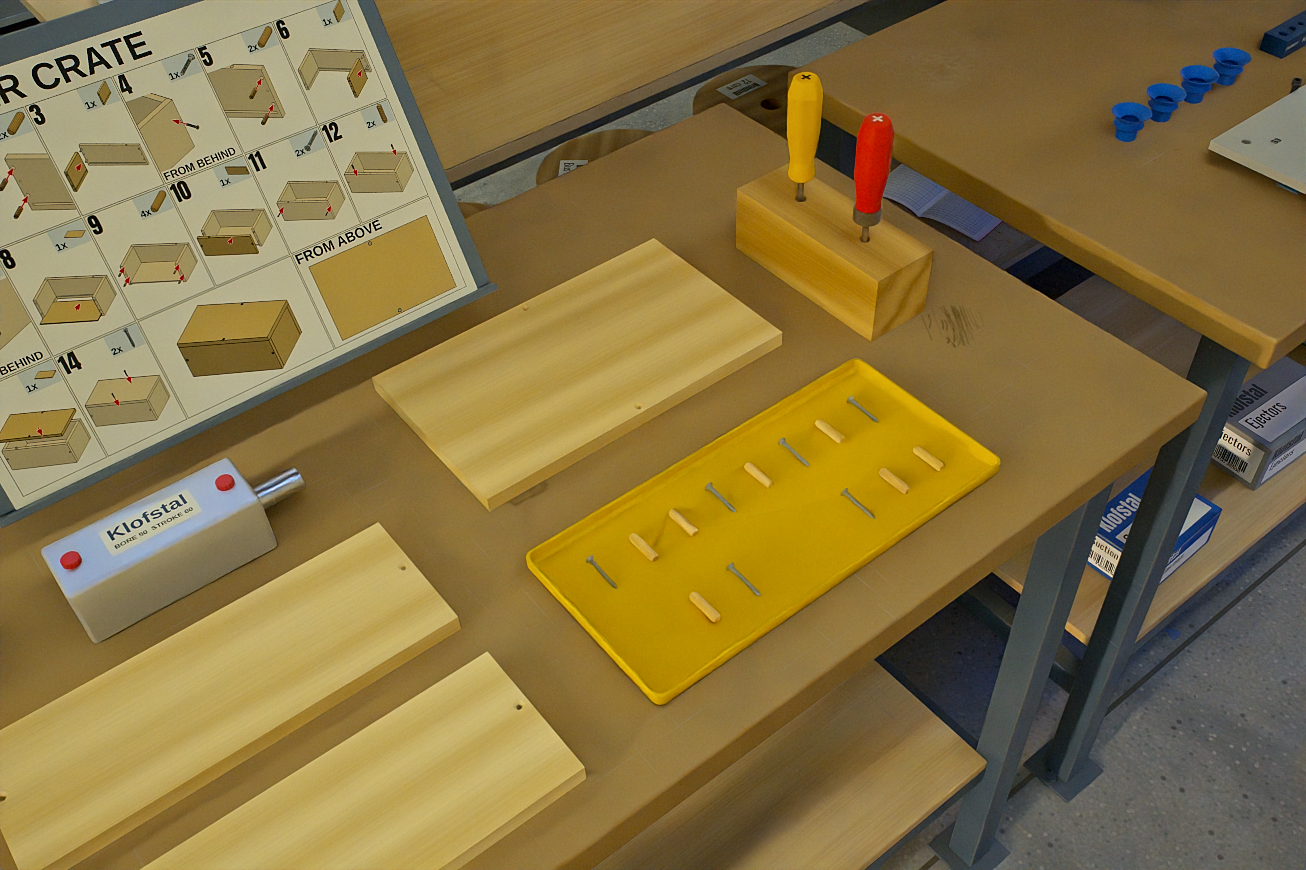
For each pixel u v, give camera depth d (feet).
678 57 4.760
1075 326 3.765
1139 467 6.104
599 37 4.465
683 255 4.081
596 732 2.831
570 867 2.641
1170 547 4.696
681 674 2.922
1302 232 4.053
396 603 3.048
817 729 5.133
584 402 3.531
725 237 4.143
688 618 3.035
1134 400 3.532
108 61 3.139
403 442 3.512
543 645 3.005
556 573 3.148
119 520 3.073
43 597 3.163
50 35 3.068
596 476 3.394
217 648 2.972
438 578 3.162
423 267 3.629
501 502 3.326
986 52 4.947
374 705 2.902
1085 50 4.930
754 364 3.694
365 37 3.463
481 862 2.621
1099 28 5.050
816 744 5.085
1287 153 4.223
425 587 3.080
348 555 3.161
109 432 3.244
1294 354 6.639
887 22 7.844
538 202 4.322
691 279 3.911
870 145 3.434
